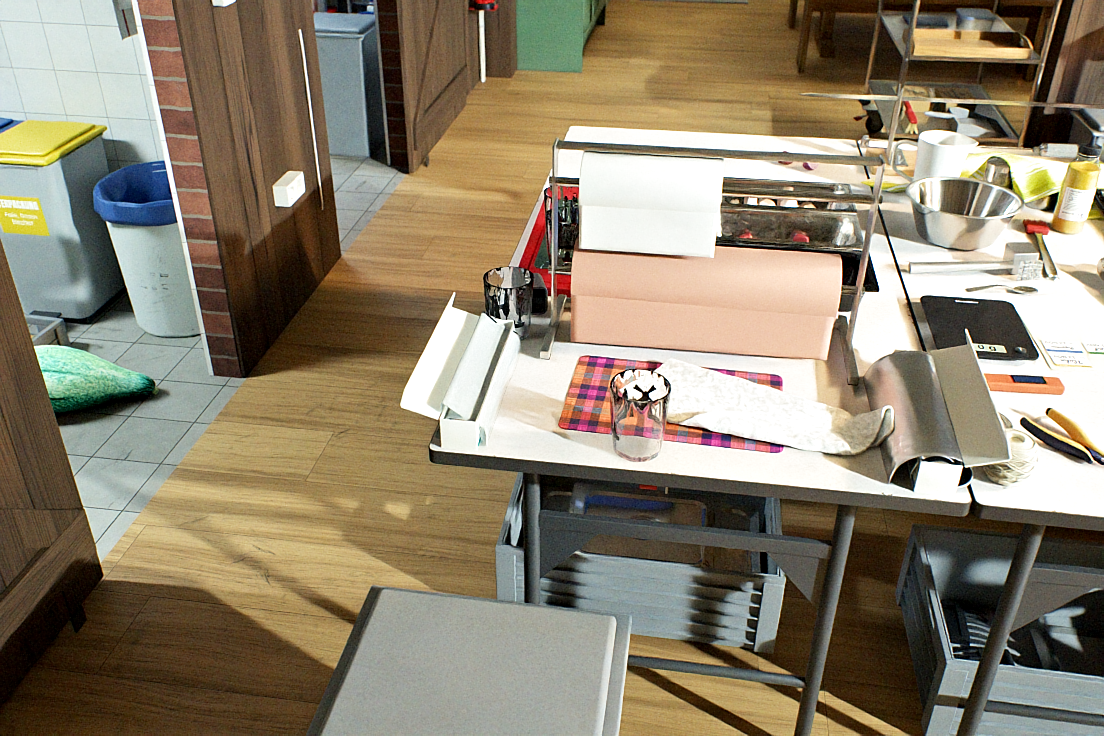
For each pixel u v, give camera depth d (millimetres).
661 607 2113
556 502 2397
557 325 1819
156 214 3034
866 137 2691
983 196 2229
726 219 2176
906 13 4824
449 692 1402
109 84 3306
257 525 2497
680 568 2049
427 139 4758
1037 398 1647
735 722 1990
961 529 2156
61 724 1987
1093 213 2307
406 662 1448
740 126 5212
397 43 4400
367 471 2686
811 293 1657
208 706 2023
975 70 6133
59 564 2121
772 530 2189
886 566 2375
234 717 1999
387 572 2353
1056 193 2316
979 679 1740
